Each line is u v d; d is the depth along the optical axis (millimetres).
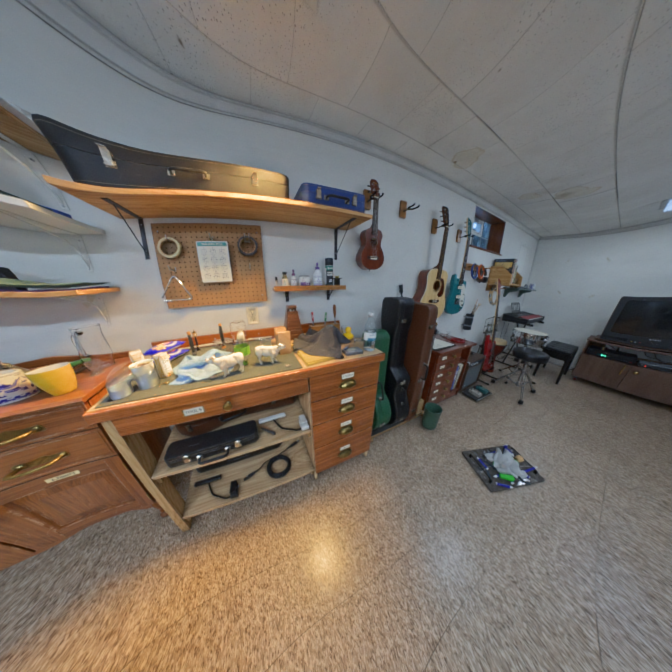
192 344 775
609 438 1206
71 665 484
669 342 1450
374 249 1161
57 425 480
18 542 540
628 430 1275
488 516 822
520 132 763
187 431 791
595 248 1965
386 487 1013
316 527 821
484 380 2162
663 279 1636
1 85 479
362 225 1182
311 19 443
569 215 1592
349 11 434
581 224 1762
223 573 627
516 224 2032
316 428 889
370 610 550
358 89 623
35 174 506
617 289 1870
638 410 1504
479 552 688
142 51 510
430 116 738
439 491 973
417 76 564
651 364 1569
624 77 604
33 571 625
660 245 1627
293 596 582
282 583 616
